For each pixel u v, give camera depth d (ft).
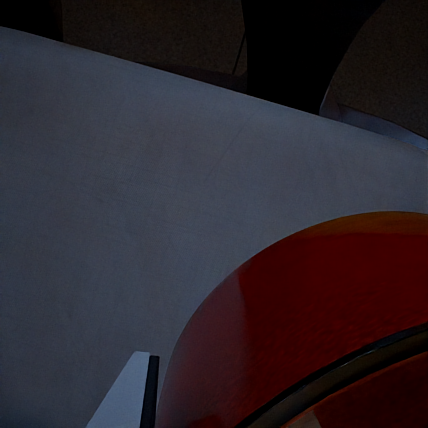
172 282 1.462
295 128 1.502
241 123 1.500
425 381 1.052
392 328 0.734
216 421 0.762
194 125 1.497
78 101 1.504
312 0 1.942
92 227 1.476
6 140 1.497
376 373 0.731
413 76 4.069
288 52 2.120
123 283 1.463
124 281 1.463
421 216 0.956
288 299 0.843
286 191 1.480
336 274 0.844
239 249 1.468
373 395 1.047
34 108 1.504
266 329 0.820
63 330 1.453
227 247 1.469
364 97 4.058
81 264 1.468
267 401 0.733
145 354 0.821
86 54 1.540
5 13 2.066
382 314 0.756
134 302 1.458
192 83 1.533
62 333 1.453
